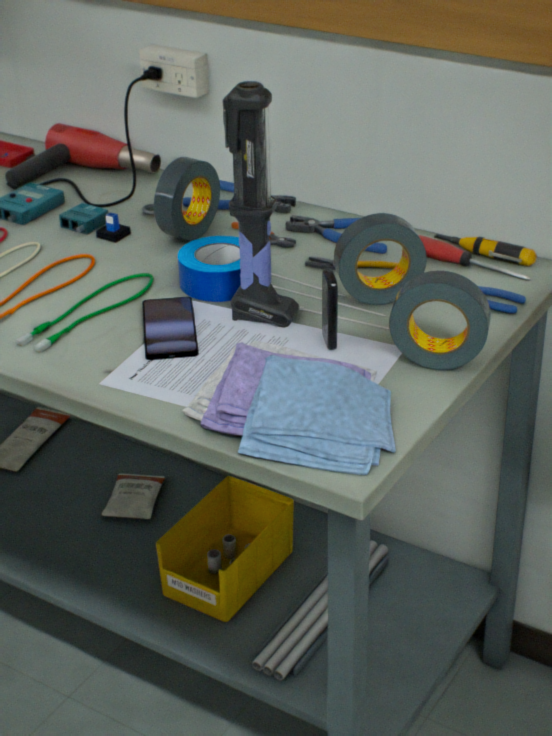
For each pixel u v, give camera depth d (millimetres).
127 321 1764
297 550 2313
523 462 2051
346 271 1752
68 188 2190
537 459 2107
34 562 2300
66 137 2250
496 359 1676
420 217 2007
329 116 2013
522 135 1841
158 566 2282
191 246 1859
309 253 1942
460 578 2235
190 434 1514
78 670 2330
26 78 2348
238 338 1715
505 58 1775
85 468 2554
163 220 1937
